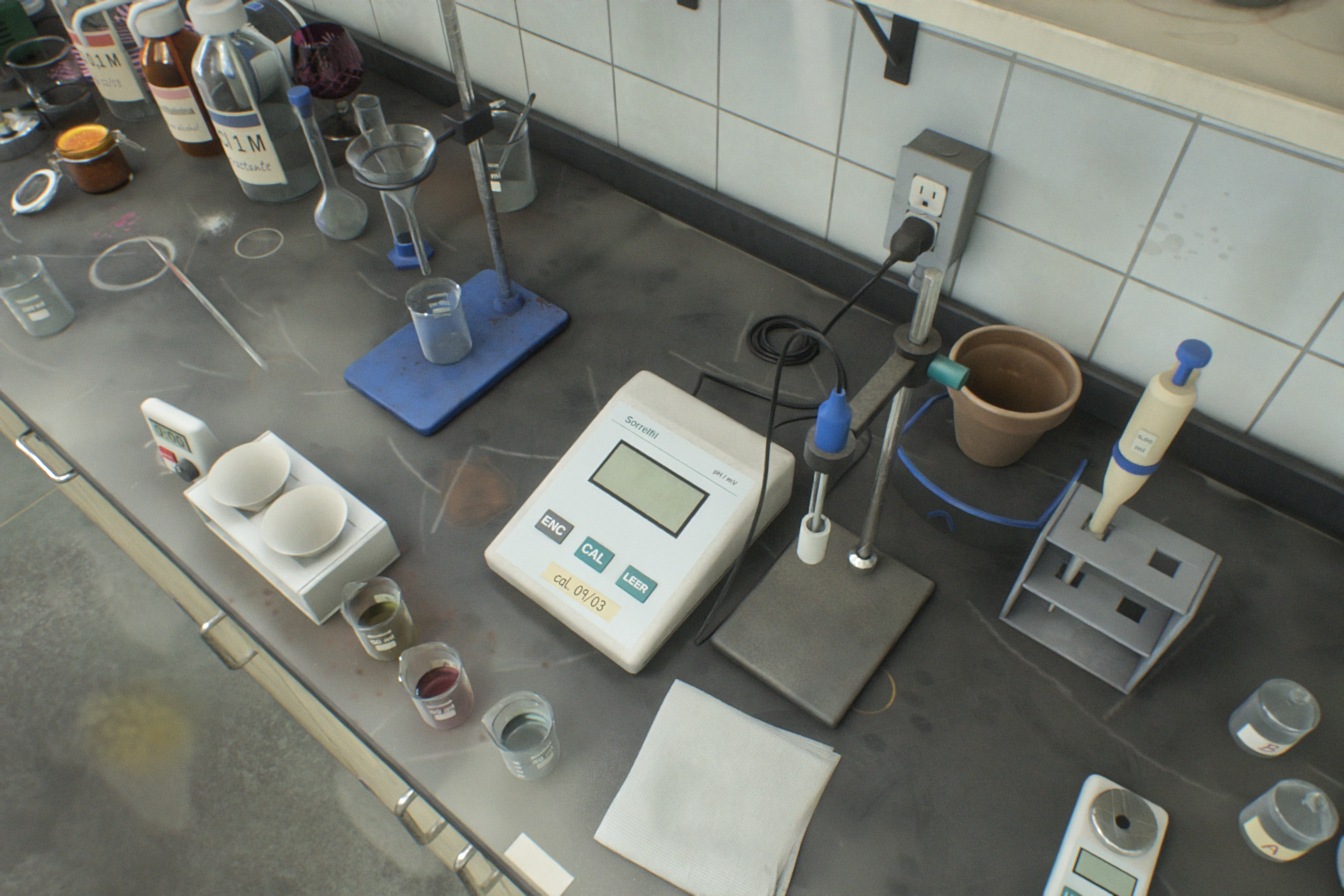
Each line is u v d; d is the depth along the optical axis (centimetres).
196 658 174.6
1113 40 51.0
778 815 66.2
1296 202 68.2
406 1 121.8
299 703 124.7
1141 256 78.7
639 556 75.2
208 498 79.5
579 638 76.1
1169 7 53.3
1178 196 73.5
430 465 87.8
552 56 110.4
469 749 70.3
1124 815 64.1
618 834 65.2
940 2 55.3
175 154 122.0
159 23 109.1
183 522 84.1
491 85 121.5
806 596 76.4
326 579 74.9
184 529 83.6
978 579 78.9
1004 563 79.9
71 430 91.4
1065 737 70.0
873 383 56.4
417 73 127.1
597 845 65.7
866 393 55.9
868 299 99.7
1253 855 64.4
